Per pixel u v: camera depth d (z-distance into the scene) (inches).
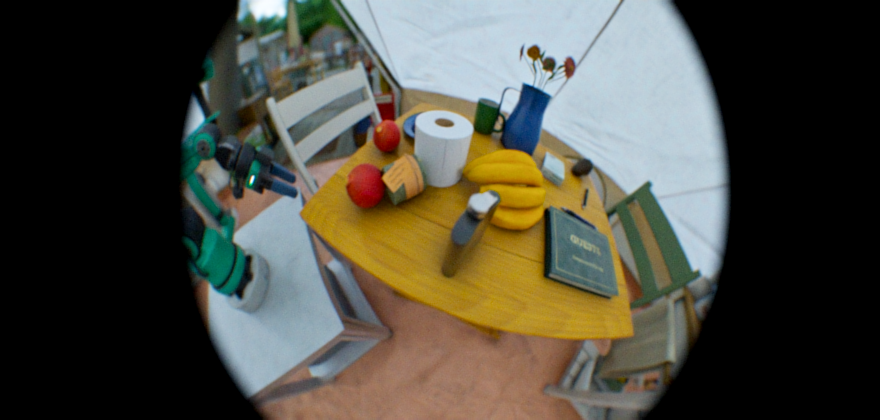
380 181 9.88
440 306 7.72
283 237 10.73
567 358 22.86
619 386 9.81
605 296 8.42
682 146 8.30
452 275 8.84
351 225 9.62
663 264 22.73
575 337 6.67
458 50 24.67
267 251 9.07
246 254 6.57
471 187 14.00
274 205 12.37
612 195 38.46
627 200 17.29
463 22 17.73
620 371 8.06
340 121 18.03
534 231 12.06
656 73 6.93
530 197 10.51
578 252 10.22
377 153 14.85
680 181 11.67
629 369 6.65
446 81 38.28
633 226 14.65
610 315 7.37
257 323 4.87
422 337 25.51
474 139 19.59
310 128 64.76
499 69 26.94
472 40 21.18
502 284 9.01
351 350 16.81
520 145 17.87
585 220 13.44
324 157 52.25
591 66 15.51
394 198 10.22
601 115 21.61
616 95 15.32
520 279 9.34
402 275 8.43
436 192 12.94
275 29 585.57
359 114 20.97
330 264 25.08
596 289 8.49
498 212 11.09
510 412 15.89
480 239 10.37
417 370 20.93
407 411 14.94
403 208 11.42
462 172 14.08
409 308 28.87
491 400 17.93
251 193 31.85
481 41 20.87
